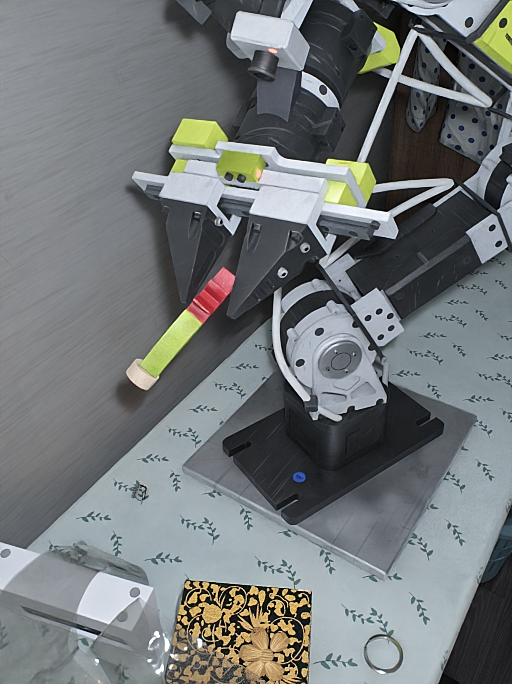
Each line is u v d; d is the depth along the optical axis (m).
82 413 0.715
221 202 0.431
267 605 0.467
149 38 0.627
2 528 0.664
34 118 0.545
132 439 0.812
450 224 0.562
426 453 0.673
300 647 0.442
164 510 0.643
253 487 0.647
